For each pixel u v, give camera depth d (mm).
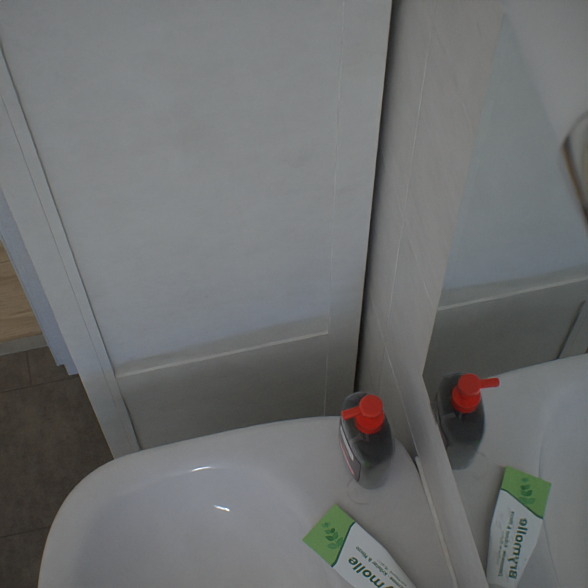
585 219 426
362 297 1490
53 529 1370
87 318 1375
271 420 1801
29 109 1029
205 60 1024
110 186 1159
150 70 1020
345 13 1004
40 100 1022
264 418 1787
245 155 1165
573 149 425
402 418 1448
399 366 1393
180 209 1224
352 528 1339
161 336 1469
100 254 1266
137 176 1154
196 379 1594
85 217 1197
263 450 1397
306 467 1385
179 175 1169
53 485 2295
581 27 431
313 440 1401
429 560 1332
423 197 1088
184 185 1187
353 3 995
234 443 1404
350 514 1358
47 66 985
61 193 1151
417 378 1299
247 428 1412
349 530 1339
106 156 1114
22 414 2365
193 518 1430
